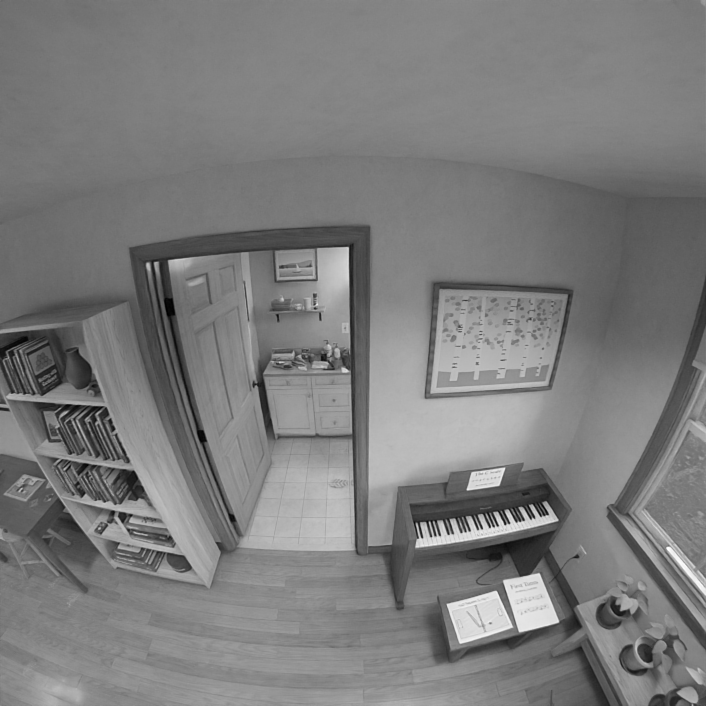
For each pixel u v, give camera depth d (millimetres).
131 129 496
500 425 1545
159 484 1295
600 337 1377
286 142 818
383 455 1570
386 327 1299
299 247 1199
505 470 1470
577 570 1386
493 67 355
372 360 1355
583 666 981
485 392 1422
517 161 923
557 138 618
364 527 1787
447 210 1122
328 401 3009
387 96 513
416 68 391
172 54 281
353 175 1056
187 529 1483
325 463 2858
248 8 224
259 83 426
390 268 1204
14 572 1214
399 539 1513
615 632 835
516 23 236
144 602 1370
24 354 938
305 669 1160
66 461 1243
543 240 1176
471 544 1317
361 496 1663
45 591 1192
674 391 918
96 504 1256
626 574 930
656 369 1033
